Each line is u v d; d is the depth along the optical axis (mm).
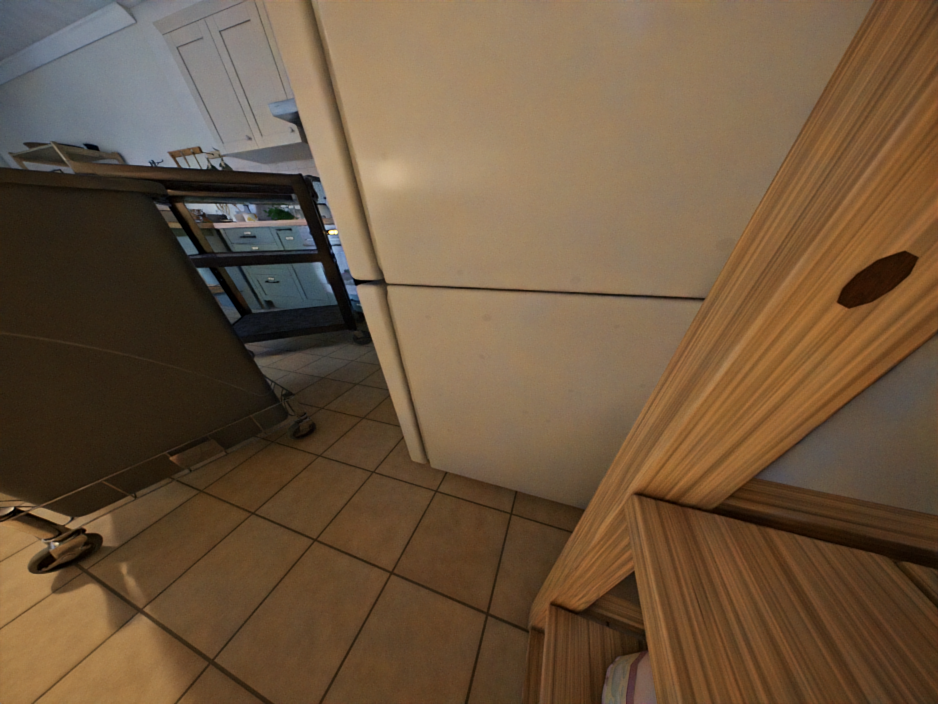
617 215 252
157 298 498
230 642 430
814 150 61
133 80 2100
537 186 258
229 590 494
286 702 374
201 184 1171
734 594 89
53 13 1830
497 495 664
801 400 76
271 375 1265
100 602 480
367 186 310
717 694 70
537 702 336
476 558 536
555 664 244
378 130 271
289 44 251
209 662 410
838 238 55
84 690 386
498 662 405
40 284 396
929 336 59
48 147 2307
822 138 59
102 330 458
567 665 243
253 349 1565
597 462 482
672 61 188
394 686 385
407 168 285
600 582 209
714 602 87
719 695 69
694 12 174
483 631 437
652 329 306
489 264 320
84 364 459
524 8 195
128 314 475
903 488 237
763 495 122
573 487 555
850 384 70
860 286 58
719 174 215
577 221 265
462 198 285
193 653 419
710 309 90
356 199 328
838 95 57
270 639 432
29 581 512
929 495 221
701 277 261
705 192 224
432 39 219
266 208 2096
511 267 314
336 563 532
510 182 263
